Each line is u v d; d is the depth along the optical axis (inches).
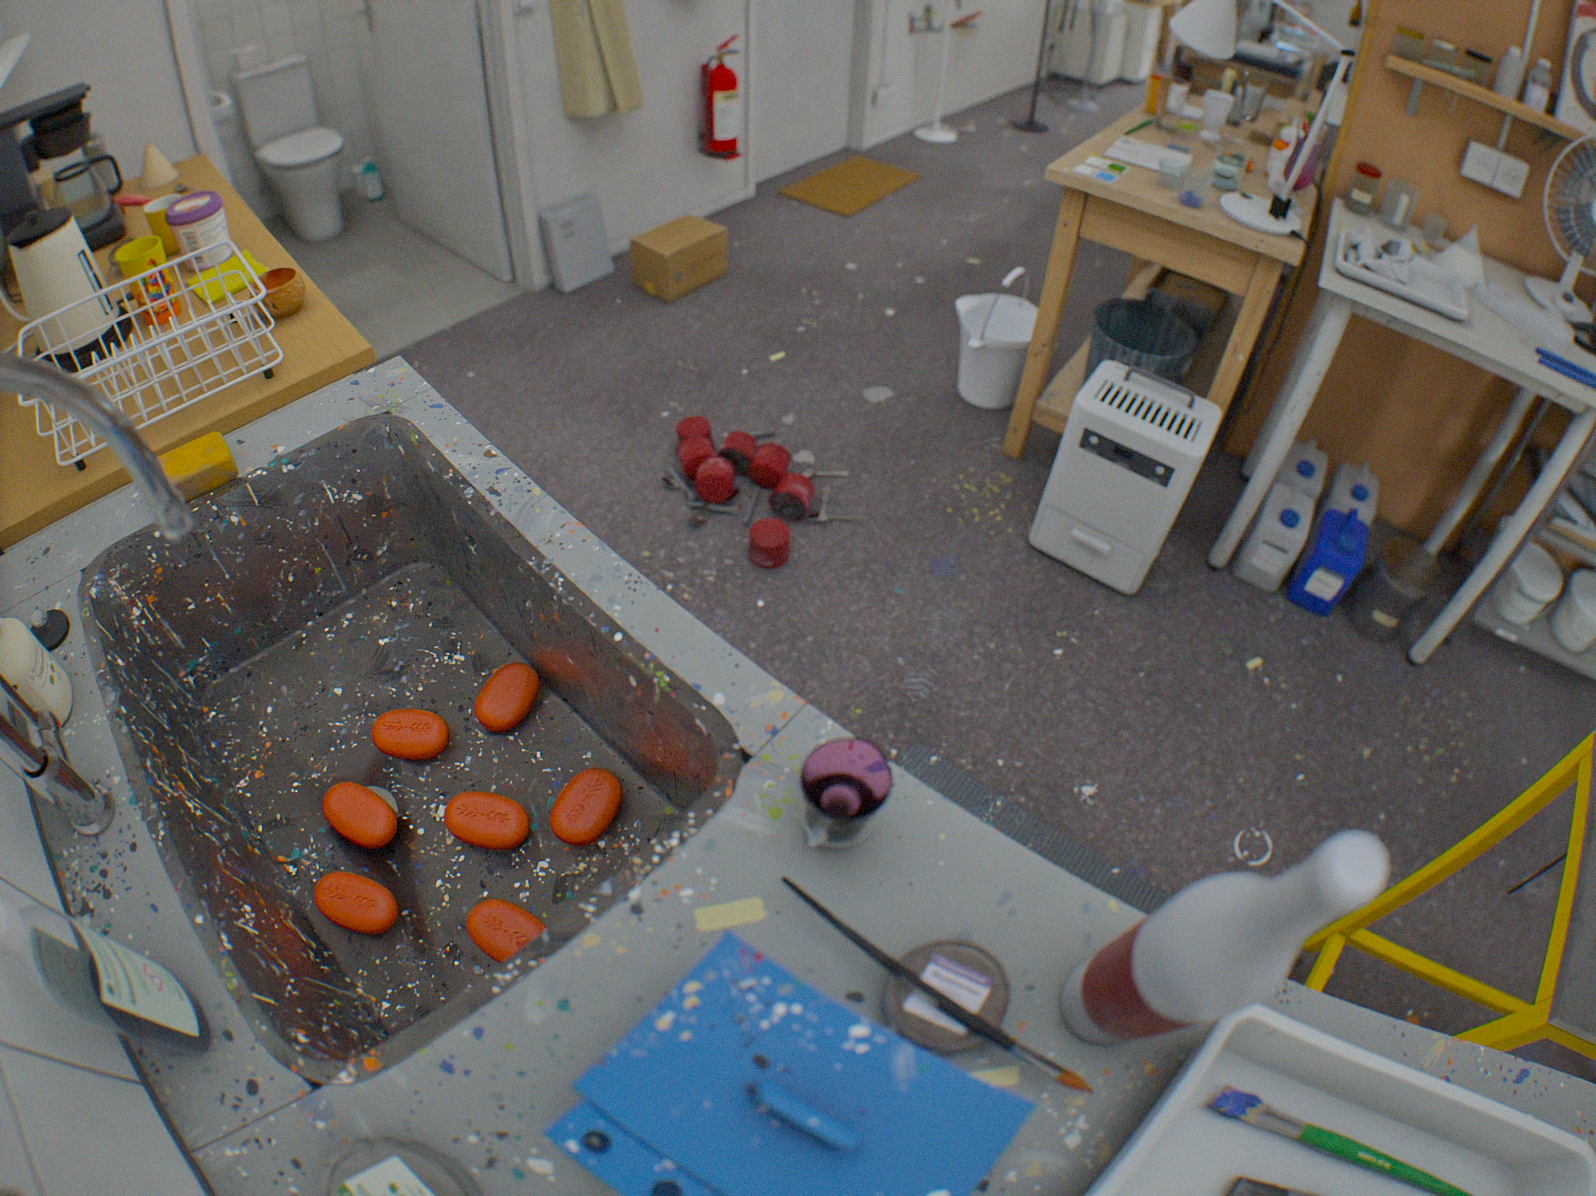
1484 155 50.08
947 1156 8.06
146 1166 4.74
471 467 30.44
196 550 26.90
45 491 25.85
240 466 29.22
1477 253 47.69
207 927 12.61
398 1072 10.63
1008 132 182.93
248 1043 9.96
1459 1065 6.89
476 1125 9.77
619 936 15.11
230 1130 7.33
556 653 28.35
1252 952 8.12
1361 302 47.33
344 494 32.44
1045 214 139.98
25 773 12.31
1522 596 47.09
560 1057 11.92
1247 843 41.74
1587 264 45.45
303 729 27.37
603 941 14.94
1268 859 40.09
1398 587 52.76
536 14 94.81
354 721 28.23
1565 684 44.02
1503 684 47.16
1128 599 64.25
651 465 80.59
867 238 128.97
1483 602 49.43
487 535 28.44
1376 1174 5.24
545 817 25.60
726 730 20.79
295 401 35.15
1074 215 66.45
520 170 101.79
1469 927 27.91
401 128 118.29
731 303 109.90
